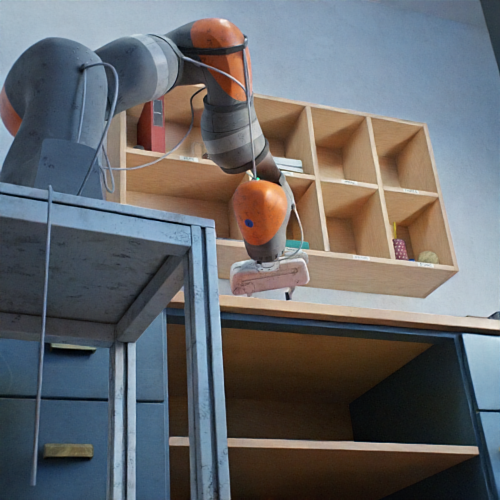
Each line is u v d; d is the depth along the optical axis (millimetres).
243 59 1727
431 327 2023
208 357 1139
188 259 1223
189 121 2849
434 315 2016
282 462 1854
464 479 1950
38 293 1397
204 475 1047
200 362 1121
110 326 1525
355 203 2823
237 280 2002
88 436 1592
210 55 1723
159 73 1617
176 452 1711
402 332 1997
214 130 1808
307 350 2106
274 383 2320
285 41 3263
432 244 2833
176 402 2346
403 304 2831
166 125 2837
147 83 1604
